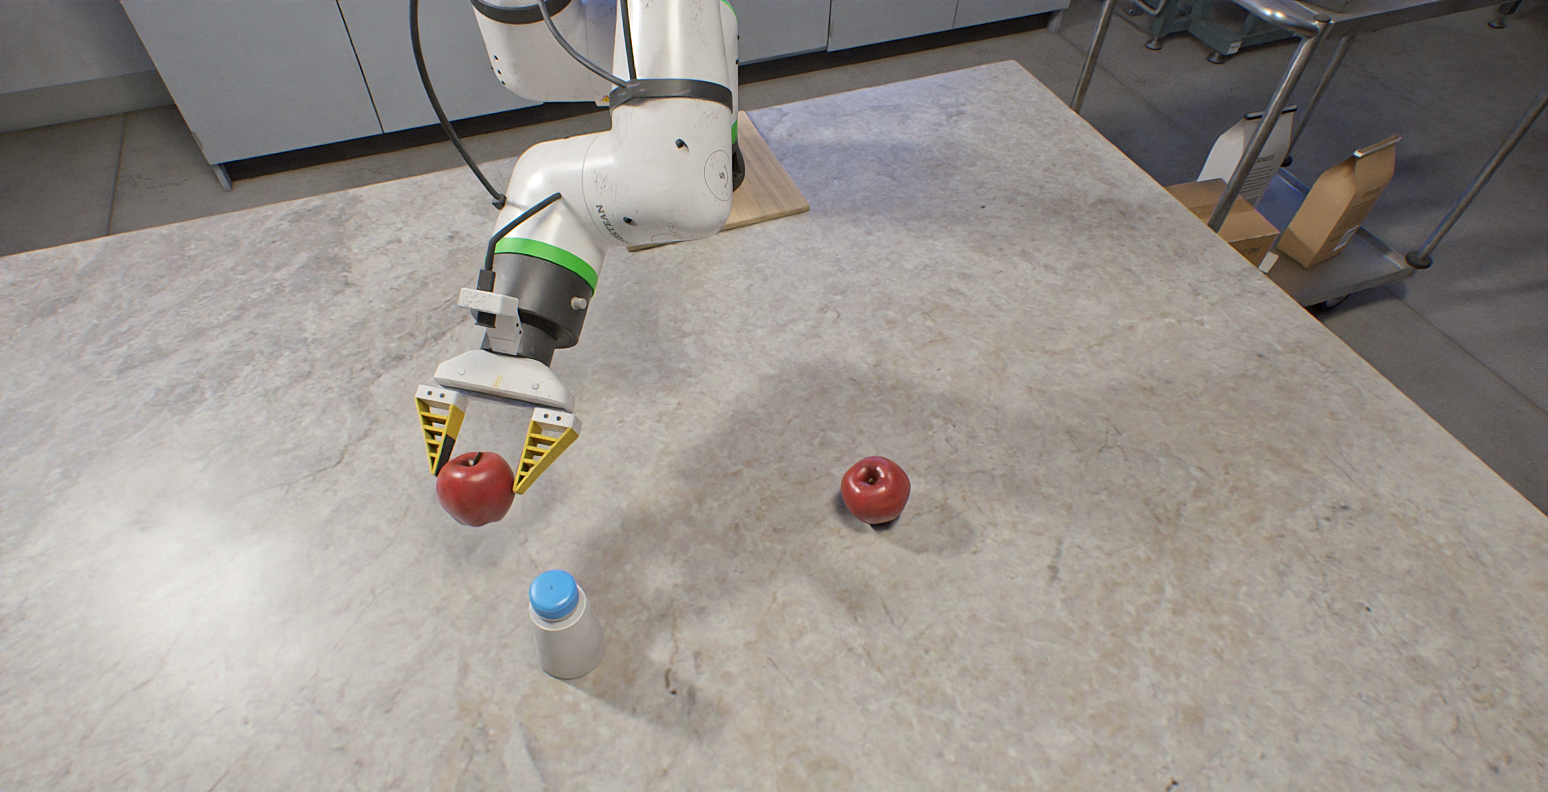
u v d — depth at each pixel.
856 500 0.822
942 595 0.813
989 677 0.761
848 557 0.839
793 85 2.928
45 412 0.950
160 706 0.738
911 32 2.933
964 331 1.045
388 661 0.766
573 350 1.019
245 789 0.695
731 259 1.129
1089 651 0.777
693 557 0.837
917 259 1.132
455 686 0.752
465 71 2.486
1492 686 0.759
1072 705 0.745
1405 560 0.842
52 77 2.644
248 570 0.824
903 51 3.062
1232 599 0.813
